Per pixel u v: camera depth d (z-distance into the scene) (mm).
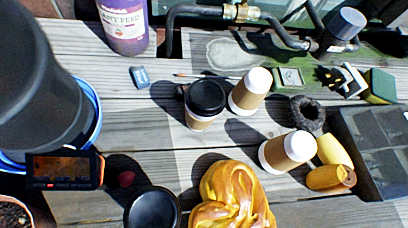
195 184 351
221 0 464
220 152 384
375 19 557
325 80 520
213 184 312
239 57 503
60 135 73
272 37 560
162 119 395
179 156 368
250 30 578
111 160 345
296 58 538
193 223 291
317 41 422
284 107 458
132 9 350
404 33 451
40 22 450
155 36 489
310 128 389
